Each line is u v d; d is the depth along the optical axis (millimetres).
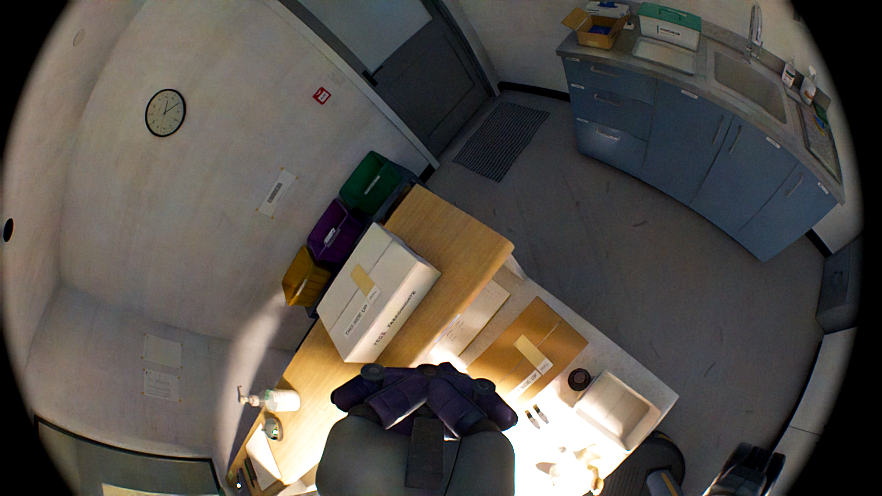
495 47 1691
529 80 1823
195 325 1408
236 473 582
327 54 1168
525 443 441
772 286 459
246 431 1116
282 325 2028
